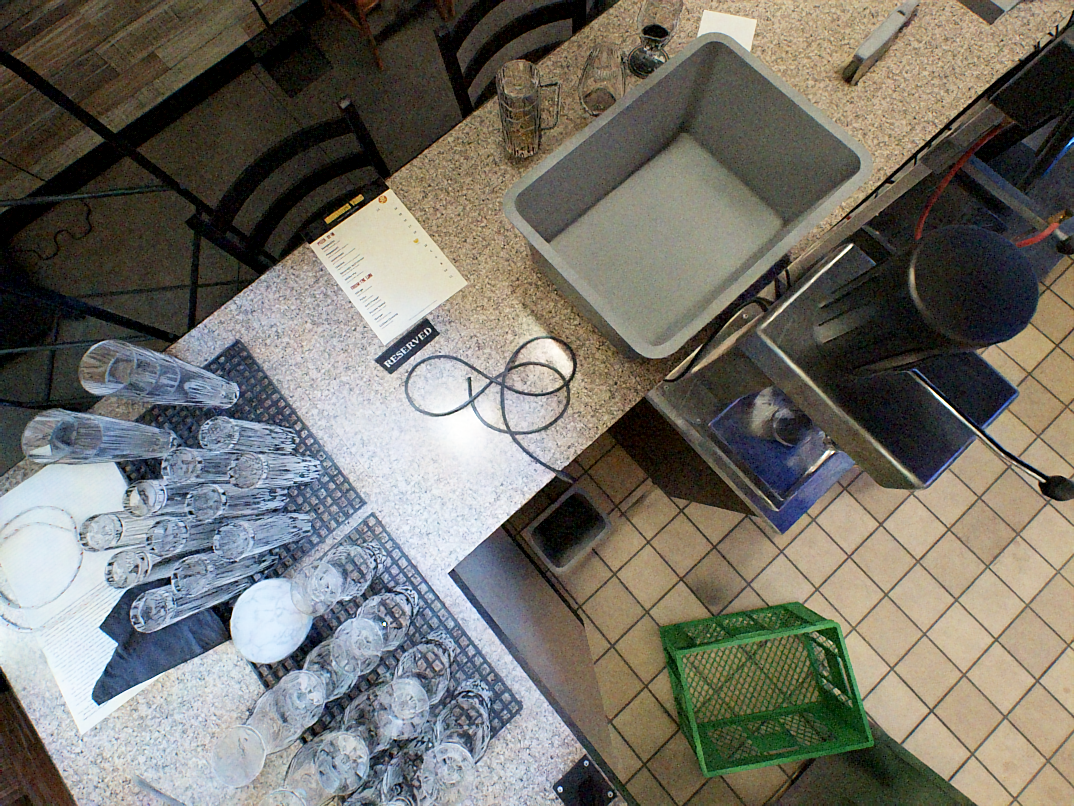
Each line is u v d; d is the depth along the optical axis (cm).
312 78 222.3
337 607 74.3
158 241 208.2
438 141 90.6
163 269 205.4
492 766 69.2
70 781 70.6
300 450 79.5
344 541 76.2
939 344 44.7
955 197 99.3
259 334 83.9
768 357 62.8
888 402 58.1
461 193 88.2
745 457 94.1
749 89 73.3
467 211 87.4
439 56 222.9
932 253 44.2
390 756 69.1
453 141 90.4
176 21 192.6
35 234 210.9
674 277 82.9
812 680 165.2
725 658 167.5
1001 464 177.6
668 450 121.7
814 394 60.2
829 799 141.3
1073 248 62.4
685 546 175.5
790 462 93.6
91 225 210.9
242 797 69.4
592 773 68.1
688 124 86.1
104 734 71.7
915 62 90.6
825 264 62.2
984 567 170.7
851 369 57.3
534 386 80.3
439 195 88.2
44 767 138.0
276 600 72.8
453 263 85.4
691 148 87.9
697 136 86.8
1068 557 170.4
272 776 69.8
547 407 79.5
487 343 82.1
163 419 81.3
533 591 136.1
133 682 72.9
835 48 91.8
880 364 53.3
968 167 65.9
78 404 194.3
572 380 80.3
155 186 121.4
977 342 42.8
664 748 162.5
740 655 167.5
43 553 77.4
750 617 164.9
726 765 141.3
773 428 90.8
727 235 84.2
